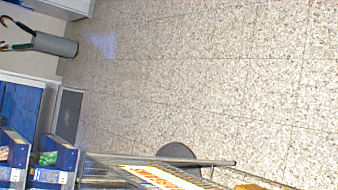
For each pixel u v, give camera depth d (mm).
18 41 3377
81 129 3041
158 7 2356
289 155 1344
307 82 1337
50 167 1357
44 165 1344
